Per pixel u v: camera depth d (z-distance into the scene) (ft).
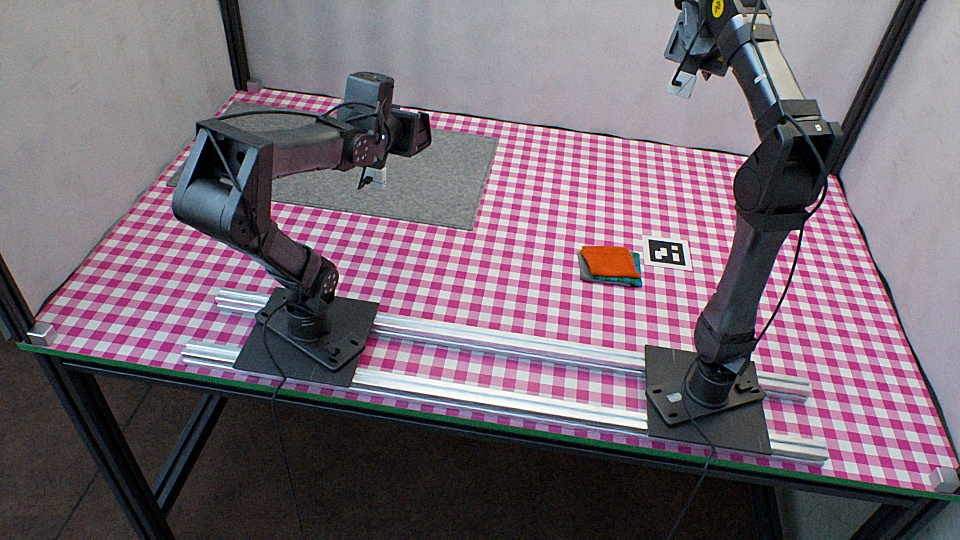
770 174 2.630
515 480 6.389
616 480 6.473
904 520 3.620
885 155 4.780
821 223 5.002
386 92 3.345
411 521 6.005
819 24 4.843
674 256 4.576
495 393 3.484
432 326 3.814
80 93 3.836
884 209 4.696
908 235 4.367
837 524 4.900
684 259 4.561
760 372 3.733
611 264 4.398
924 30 4.512
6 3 3.217
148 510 4.932
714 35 2.983
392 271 4.245
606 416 3.454
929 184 4.194
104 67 4.027
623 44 5.172
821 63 5.040
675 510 6.287
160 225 4.392
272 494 6.084
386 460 6.436
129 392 6.758
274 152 2.674
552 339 3.793
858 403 3.754
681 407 3.446
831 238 4.875
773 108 2.622
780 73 2.710
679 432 3.371
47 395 6.648
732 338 3.246
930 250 4.072
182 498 5.982
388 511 6.057
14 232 3.520
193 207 2.541
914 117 4.486
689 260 4.558
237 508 5.958
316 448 6.469
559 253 4.503
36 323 3.590
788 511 5.733
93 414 4.085
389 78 3.410
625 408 3.605
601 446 3.482
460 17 5.205
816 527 5.205
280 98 5.712
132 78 4.338
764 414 3.495
